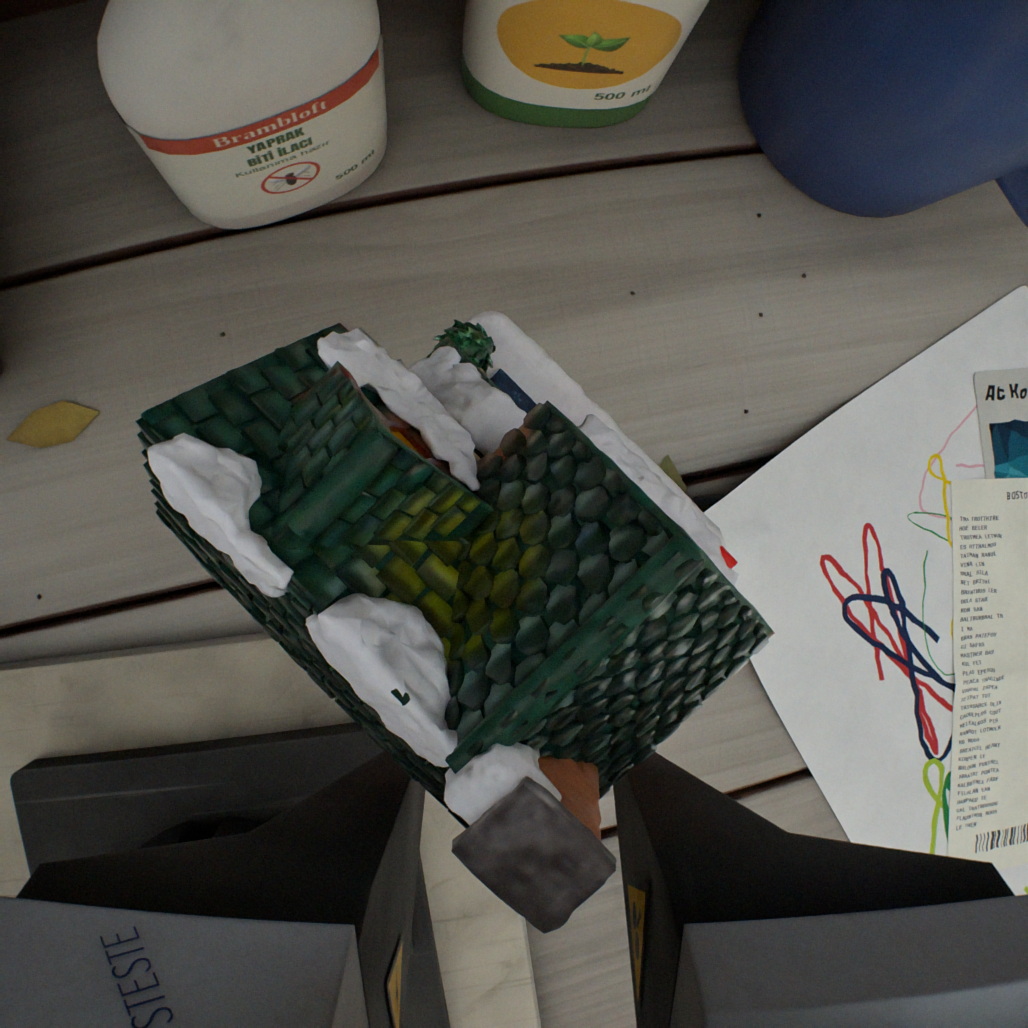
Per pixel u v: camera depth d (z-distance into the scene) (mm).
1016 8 189
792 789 338
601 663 77
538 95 290
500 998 307
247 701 291
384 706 83
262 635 293
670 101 328
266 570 77
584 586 79
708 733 332
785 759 338
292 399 93
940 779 349
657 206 327
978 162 256
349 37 209
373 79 239
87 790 267
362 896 81
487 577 89
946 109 231
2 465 286
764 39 291
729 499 314
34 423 287
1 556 286
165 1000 63
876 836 344
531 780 73
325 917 77
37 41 285
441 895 303
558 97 291
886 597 343
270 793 278
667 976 82
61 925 70
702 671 96
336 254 307
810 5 247
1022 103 217
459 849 72
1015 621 354
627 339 325
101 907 73
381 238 309
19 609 288
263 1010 63
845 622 339
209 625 300
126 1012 61
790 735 336
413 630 83
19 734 277
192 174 242
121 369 294
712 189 331
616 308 325
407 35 310
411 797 115
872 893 82
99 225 291
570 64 267
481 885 305
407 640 82
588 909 324
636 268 326
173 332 297
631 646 79
